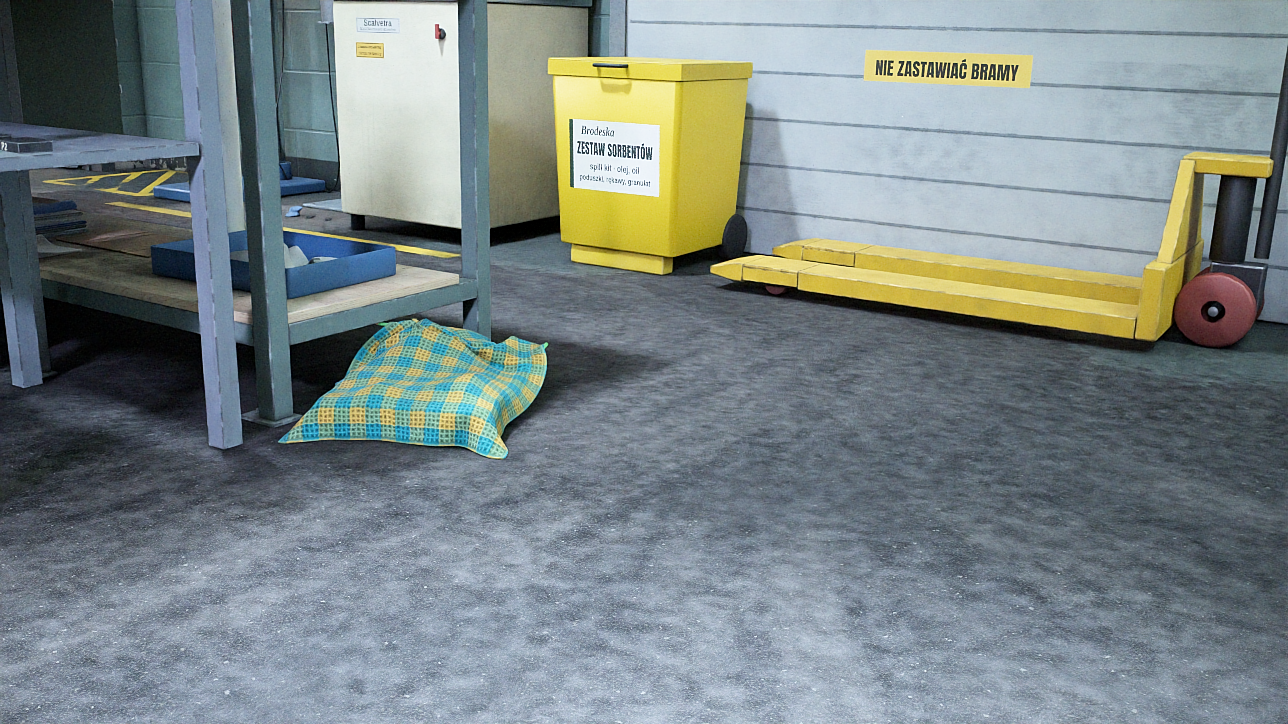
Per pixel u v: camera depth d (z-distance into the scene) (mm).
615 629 1479
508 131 3974
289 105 5247
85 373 2479
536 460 2046
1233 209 2866
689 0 3907
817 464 2059
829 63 3692
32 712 1273
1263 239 2865
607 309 3152
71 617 1475
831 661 1416
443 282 2517
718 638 1463
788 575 1637
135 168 5804
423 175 3992
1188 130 3187
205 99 1916
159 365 2548
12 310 2335
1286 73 2769
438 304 2512
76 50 3089
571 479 1964
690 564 1663
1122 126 3273
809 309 3208
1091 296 3239
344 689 1331
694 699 1328
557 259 3809
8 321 2351
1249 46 3068
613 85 3514
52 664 1368
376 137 4072
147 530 1730
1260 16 3041
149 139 1950
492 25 3823
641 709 1306
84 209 4558
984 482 1995
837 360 2716
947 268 3440
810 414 2328
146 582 1571
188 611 1497
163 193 4847
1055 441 2206
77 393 2347
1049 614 1544
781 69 3783
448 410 2091
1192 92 3161
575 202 3695
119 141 1908
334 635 1448
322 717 1277
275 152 2093
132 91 5724
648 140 3495
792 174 3839
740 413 2323
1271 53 3045
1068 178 3379
